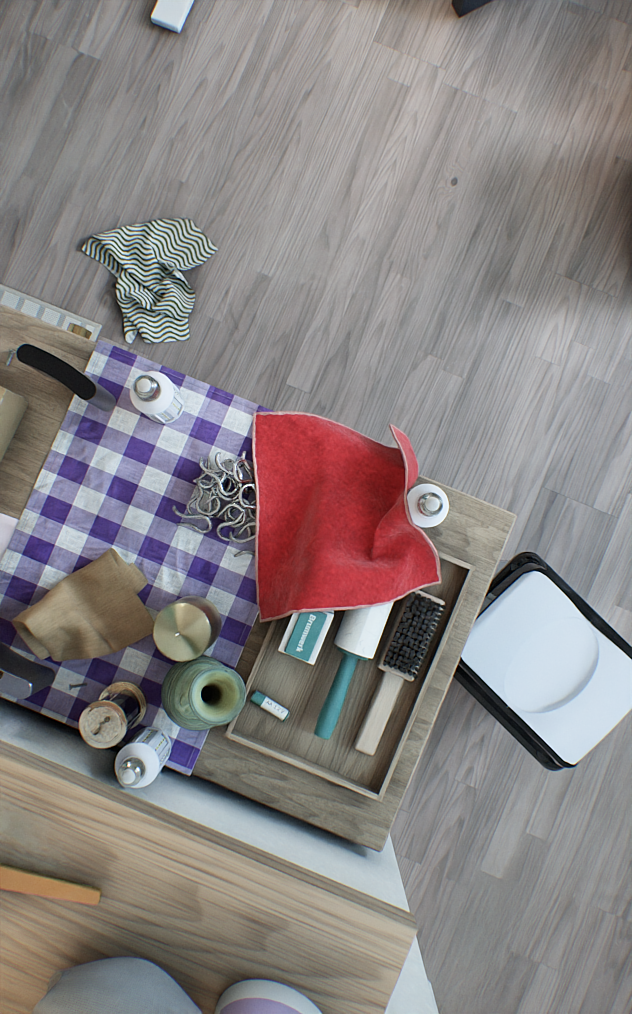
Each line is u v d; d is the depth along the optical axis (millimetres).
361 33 1891
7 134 1877
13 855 459
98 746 866
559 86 1885
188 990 455
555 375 1847
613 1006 1772
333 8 1894
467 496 981
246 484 954
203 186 1871
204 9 1894
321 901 457
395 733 959
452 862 1788
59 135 1877
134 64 1887
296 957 456
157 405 900
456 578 969
